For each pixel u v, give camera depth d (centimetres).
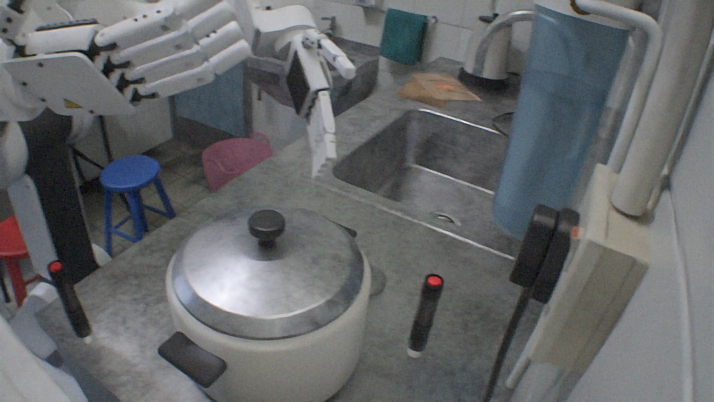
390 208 82.6
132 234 202.5
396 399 50.5
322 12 191.2
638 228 19.7
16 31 23.1
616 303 19.2
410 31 167.2
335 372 46.4
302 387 44.2
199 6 25.2
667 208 17.6
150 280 62.6
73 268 83.9
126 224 208.1
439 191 122.0
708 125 14.7
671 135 17.6
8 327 26.1
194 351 40.9
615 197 20.6
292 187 86.4
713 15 14.5
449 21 165.8
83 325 49.8
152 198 228.0
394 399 50.5
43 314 54.1
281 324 40.2
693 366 10.0
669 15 28.2
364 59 183.3
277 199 82.7
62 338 51.5
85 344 51.4
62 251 79.6
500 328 60.8
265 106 232.7
